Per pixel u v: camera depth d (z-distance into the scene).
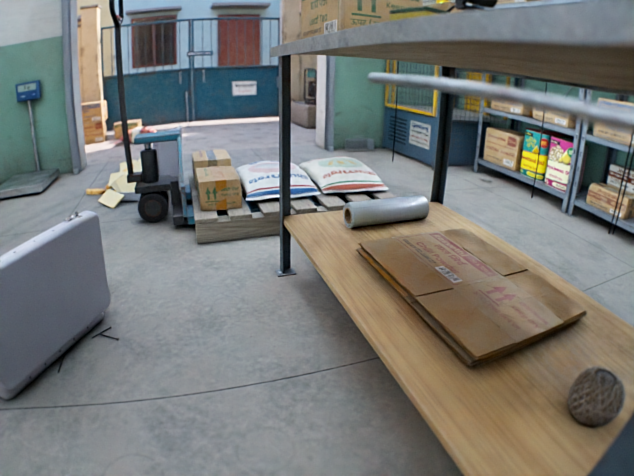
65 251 0.887
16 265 0.732
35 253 0.785
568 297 0.788
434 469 0.682
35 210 2.122
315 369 0.985
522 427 0.520
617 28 0.197
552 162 2.219
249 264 1.516
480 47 0.497
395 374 0.677
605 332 0.718
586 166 2.351
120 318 1.164
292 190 1.888
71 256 0.912
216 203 1.721
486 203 2.253
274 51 1.118
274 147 3.682
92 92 4.596
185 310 1.222
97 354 0.997
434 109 2.796
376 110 3.593
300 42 0.880
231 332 1.125
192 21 4.678
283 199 1.364
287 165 1.318
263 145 3.780
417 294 0.827
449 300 0.800
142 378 0.928
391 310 0.854
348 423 0.816
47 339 0.860
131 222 1.917
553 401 0.559
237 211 1.726
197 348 1.053
